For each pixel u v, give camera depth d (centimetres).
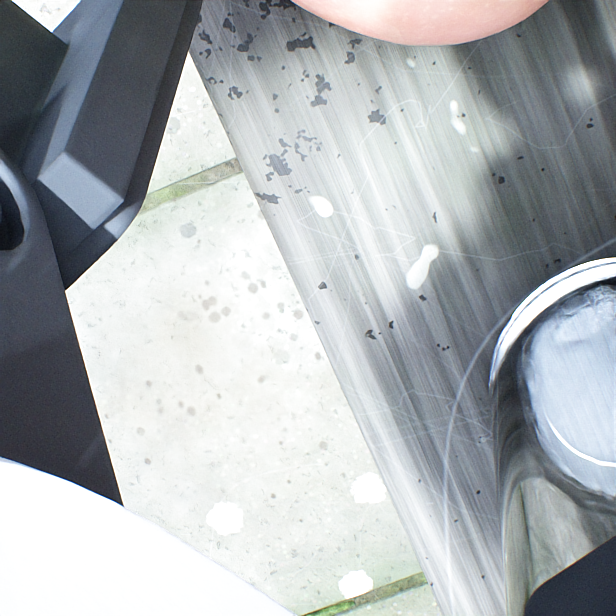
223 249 122.7
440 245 35.4
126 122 10.6
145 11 11.8
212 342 125.7
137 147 10.5
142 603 7.0
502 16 27.2
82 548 7.0
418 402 36.9
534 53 33.7
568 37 33.5
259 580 133.8
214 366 126.5
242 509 131.3
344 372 36.7
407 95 34.1
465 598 38.9
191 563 7.6
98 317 125.2
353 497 130.5
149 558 7.3
